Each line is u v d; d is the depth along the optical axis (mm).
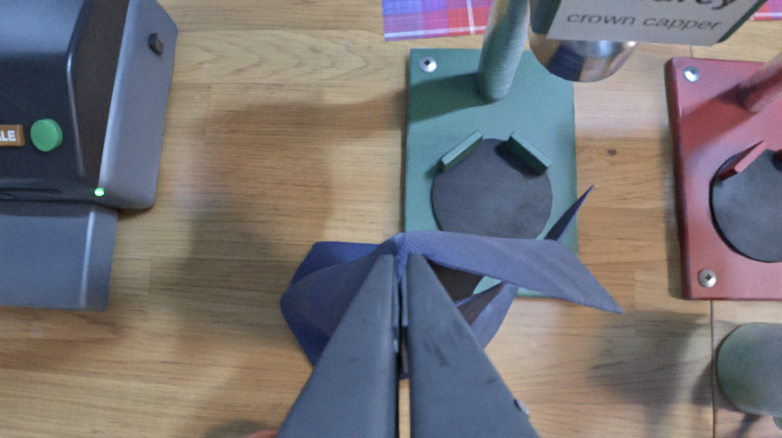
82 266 463
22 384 494
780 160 481
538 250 210
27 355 499
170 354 495
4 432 486
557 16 142
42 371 496
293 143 528
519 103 510
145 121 484
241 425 480
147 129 488
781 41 529
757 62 509
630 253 495
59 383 493
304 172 522
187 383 489
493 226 483
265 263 507
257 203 518
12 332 504
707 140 496
